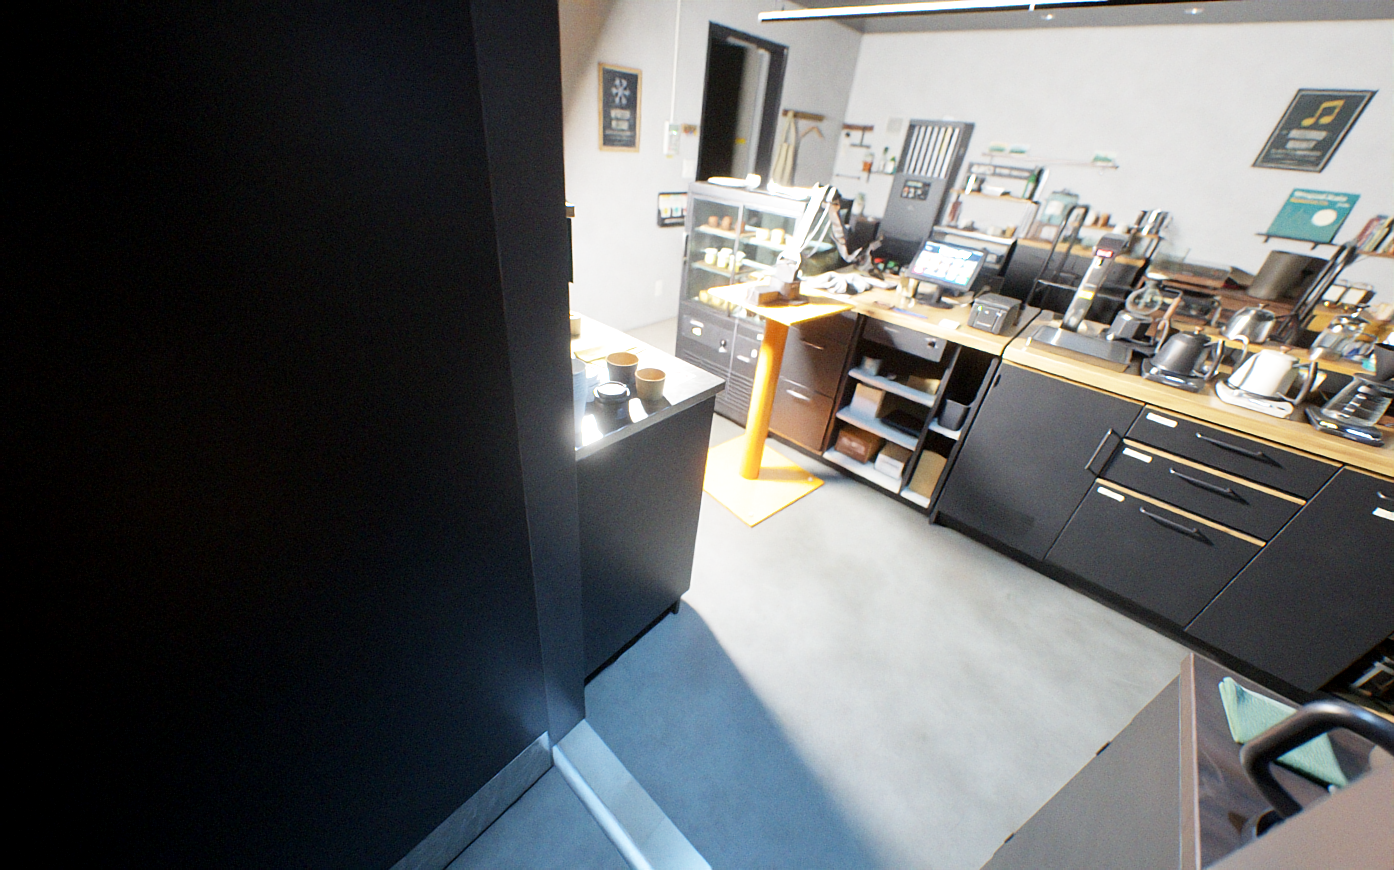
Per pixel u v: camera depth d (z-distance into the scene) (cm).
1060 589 199.0
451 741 93.3
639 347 147.3
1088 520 181.3
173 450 45.6
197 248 41.4
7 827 47.8
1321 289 245.1
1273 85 330.2
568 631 115.9
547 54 59.9
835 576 194.6
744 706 147.5
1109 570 182.2
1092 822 78.3
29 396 37.9
